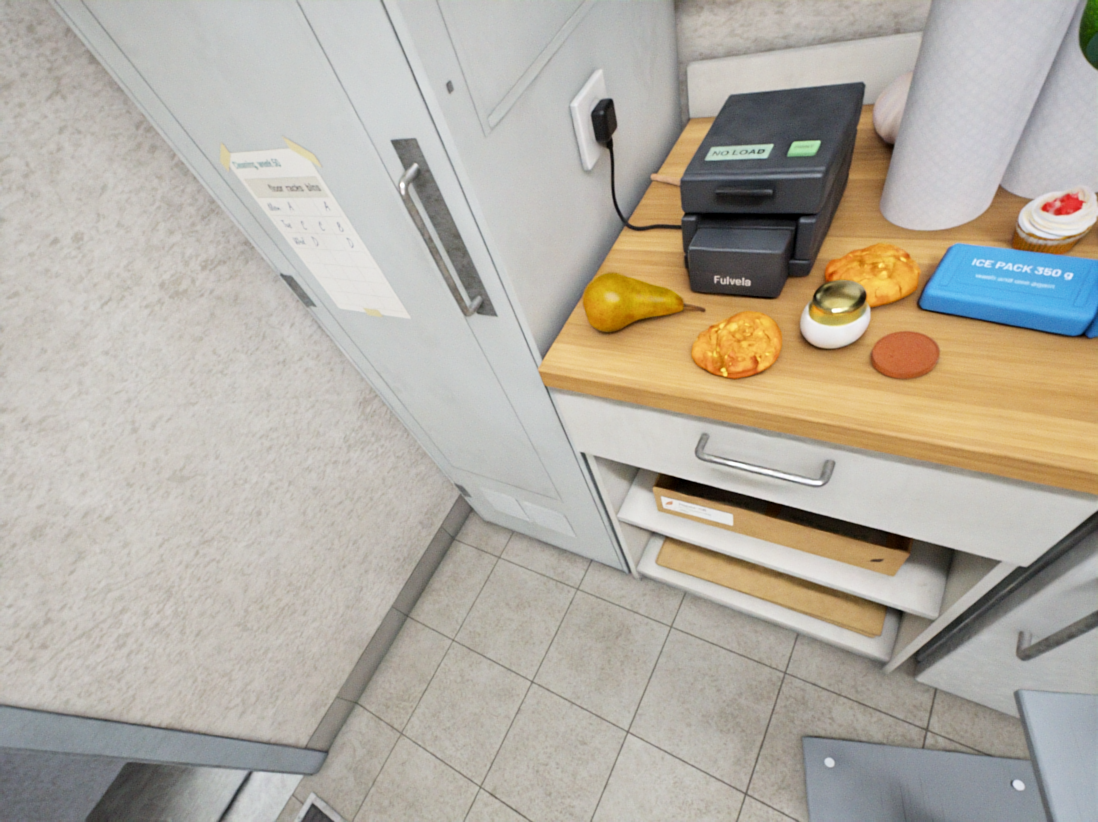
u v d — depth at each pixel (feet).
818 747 3.821
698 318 2.286
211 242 2.992
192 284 2.971
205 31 1.838
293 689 4.461
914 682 3.871
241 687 4.013
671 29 2.747
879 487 2.078
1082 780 1.241
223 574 3.627
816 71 2.625
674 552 4.582
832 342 1.911
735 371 2.009
